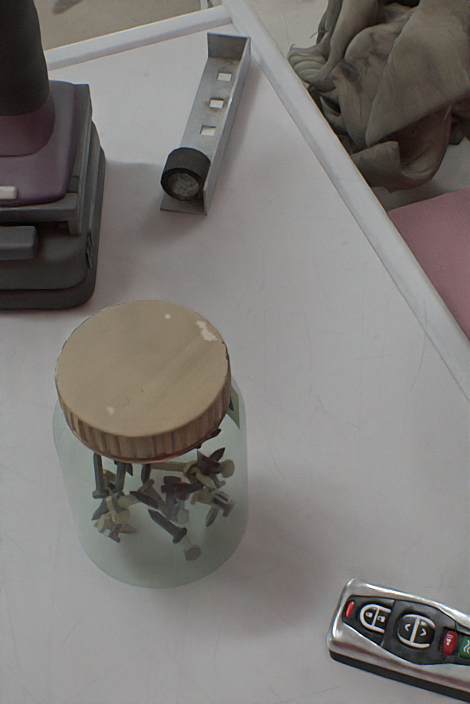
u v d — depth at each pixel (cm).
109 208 69.7
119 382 48.5
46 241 63.3
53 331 64.5
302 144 72.5
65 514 57.9
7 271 63.1
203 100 74.7
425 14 74.2
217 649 53.6
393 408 61.1
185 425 47.3
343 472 58.9
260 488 58.5
